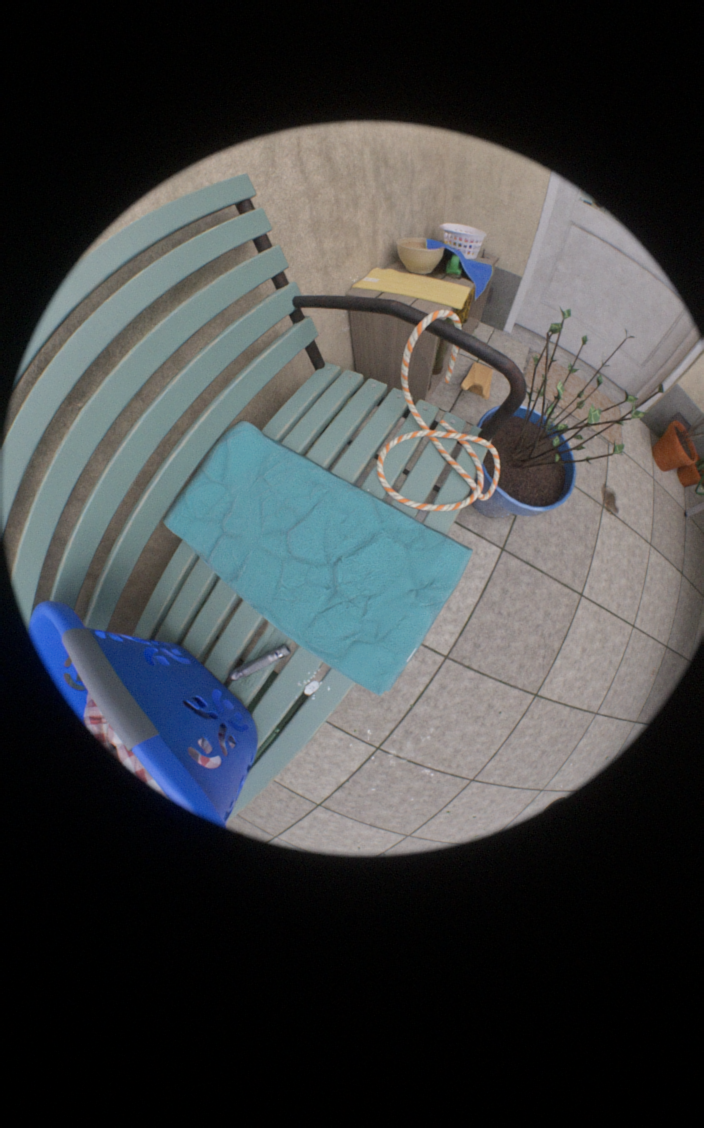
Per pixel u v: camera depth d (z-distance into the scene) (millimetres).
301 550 379
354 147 254
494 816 353
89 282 114
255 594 353
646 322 628
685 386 573
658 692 414
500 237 734
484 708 591
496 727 554
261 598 351
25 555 132
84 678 92
